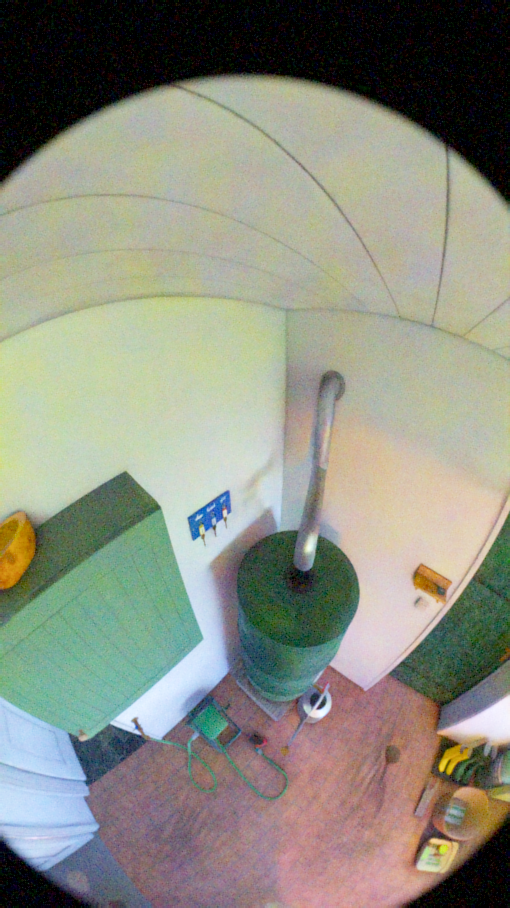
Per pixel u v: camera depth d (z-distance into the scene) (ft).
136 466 1.935
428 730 3.290
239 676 4.510
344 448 3.027
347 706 4.598
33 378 0.940
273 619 2.477
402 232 0.339
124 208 0.280
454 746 2.507
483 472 1.587
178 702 4.142
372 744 3.617
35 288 0.420
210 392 2.285
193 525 2.739
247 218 0.483
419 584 2.595
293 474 3.947
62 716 1.060
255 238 0.650
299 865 1.509
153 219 0.392
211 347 2.055
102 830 1.665
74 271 0.498
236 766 3.720
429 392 1.819
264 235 0.621
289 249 0.749
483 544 1.793
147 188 0.232
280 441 3.687
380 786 2.664
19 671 0.741
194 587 3.234
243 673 4.597
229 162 0.196
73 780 2.299
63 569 1.006
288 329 2.764
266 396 3.013
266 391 2.974
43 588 0.890
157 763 3.596
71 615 1.055
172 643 1.975
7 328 0.539
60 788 1.701
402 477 2.519
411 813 1.695
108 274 0.690
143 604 1.537
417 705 3.983
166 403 1.942
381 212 0.288
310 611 2.518
